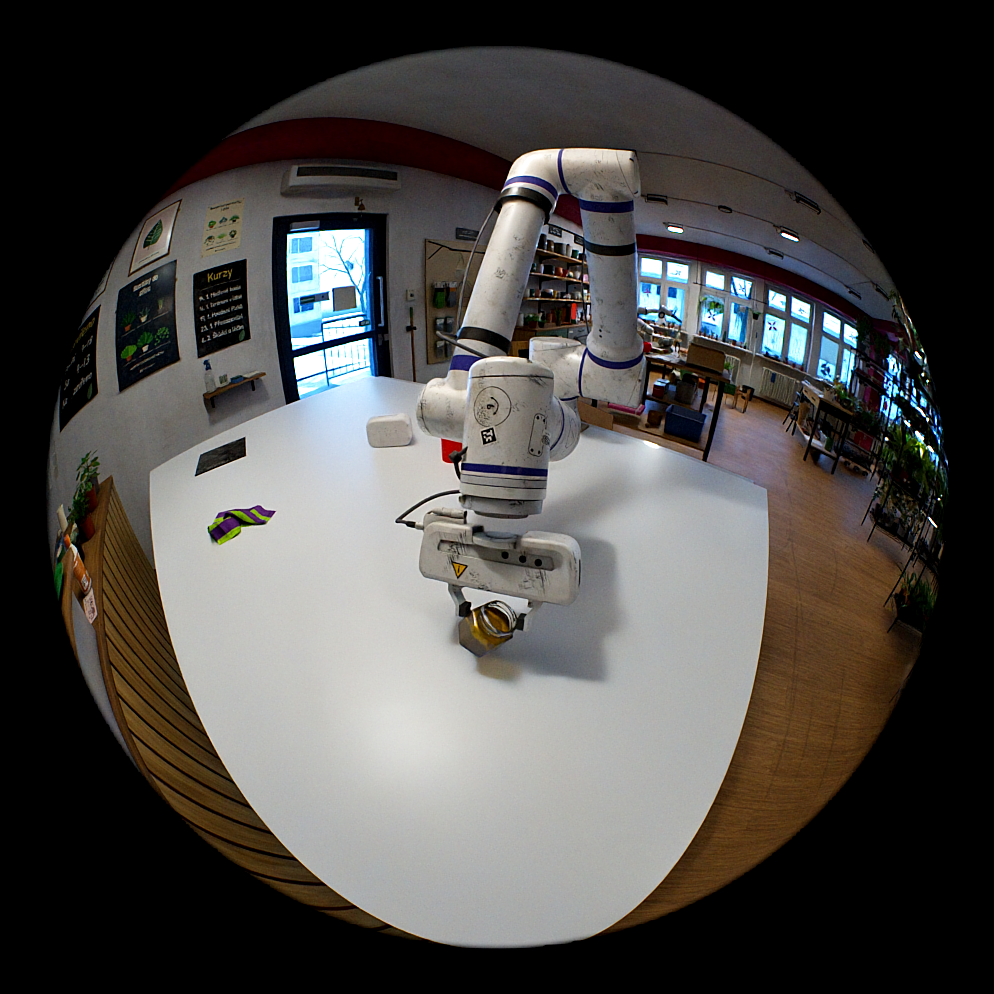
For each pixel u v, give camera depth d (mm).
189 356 1401
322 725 349
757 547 647
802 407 3578
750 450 3324
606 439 1097
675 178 1985
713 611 513
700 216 2947
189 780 267
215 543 627
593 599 556
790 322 4459
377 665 442
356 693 400
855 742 515
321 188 1479
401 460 954
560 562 379
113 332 765
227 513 660
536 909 145
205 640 416
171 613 439
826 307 3612
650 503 794
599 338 821
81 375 587
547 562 389
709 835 578
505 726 375
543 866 207
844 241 1022
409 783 300
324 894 212
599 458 982
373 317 2566
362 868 182
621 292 672
